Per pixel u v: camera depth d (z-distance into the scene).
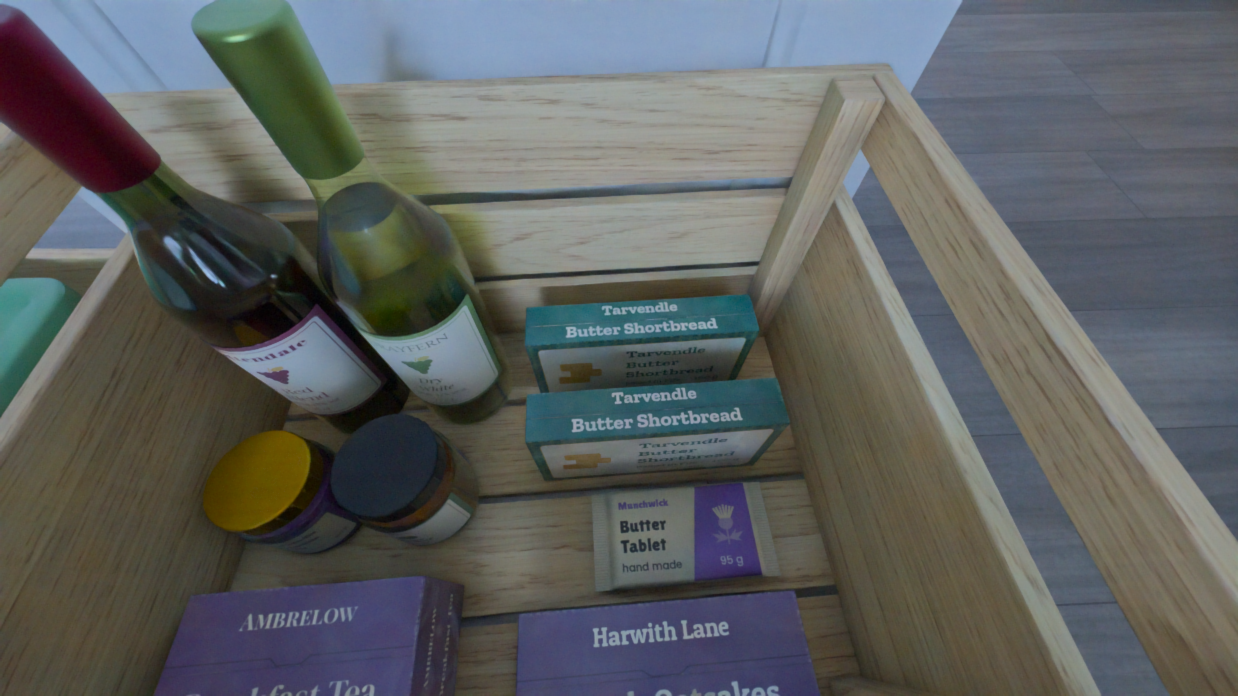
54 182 0.233
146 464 0.270
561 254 0.351
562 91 0.244
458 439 0.384
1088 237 0.523
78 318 0.244
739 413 0.297
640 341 0.330
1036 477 0.378
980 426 0.401
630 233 0.337
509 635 0.311
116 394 0.256
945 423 0.214
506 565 0.333
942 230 0.206
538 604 0.320
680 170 0.293
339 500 0.262
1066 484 0.157
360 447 0.278
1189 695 0.127
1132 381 0.425
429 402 0.346
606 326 0.332
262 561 0.334
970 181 0.200
